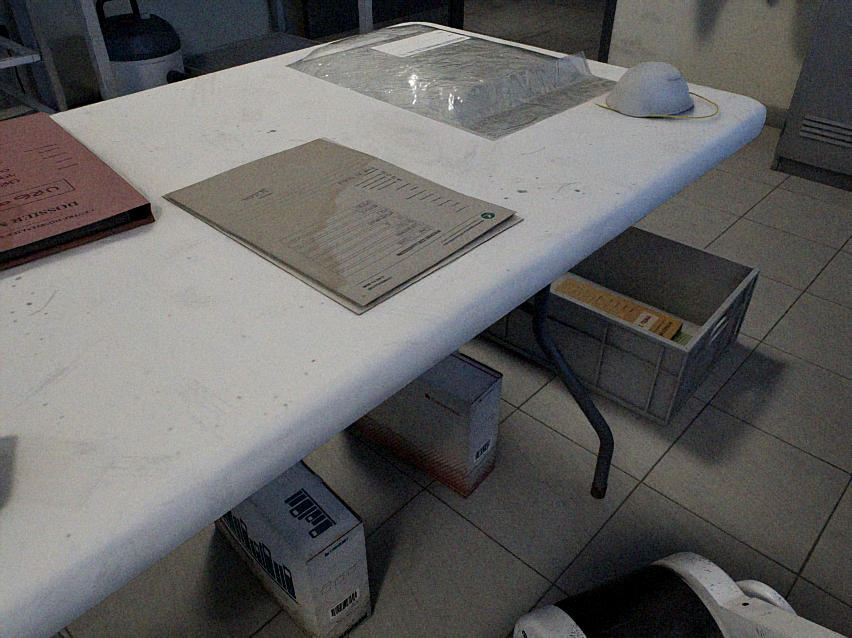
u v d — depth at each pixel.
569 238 0.649
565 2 4.713
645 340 1.388
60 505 0.396
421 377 1.212
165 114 0.905
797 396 1.542
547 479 1.351
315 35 3.133
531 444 1.425
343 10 3.191
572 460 1.390
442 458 1.290
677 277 1.706
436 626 1.107
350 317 0.542
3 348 0.511
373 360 0.501
